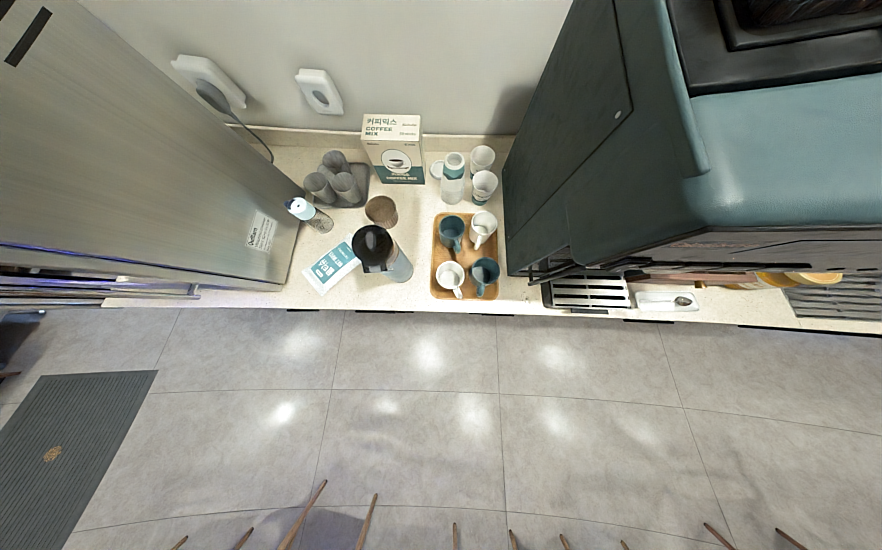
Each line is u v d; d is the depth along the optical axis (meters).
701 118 0.160
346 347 1.368
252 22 0.433
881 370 1.338
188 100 0.368
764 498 1.179
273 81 0.527
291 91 0.545
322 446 1.227
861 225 0.151
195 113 0.375
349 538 1.127
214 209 0.396
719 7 0.184
